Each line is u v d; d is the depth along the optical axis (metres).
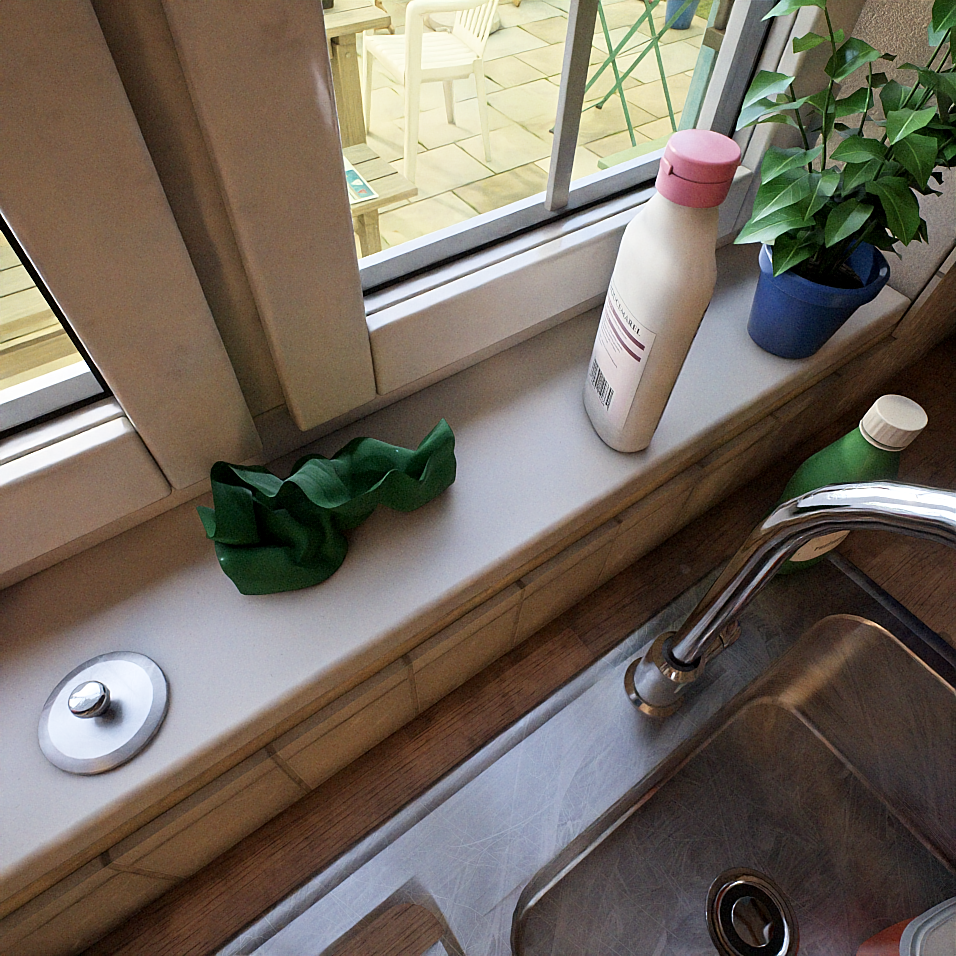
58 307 0.312
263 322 0.359
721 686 0.548
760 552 0.338
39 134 0.232
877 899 0.621
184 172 0.292
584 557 0.502
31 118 0.228
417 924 0.440
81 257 0.269
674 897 0.615
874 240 0.481
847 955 0.593
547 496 0.455
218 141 0.272
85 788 0.330
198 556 0.415
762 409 0.561
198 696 0.361
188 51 0.244
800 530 0.308
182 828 0.379
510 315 0.477
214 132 0.269
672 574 0.614
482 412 0.501
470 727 0.521
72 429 0.347
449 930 0.437
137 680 0.357
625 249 0.392
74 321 0.287
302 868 0.457
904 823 0.662
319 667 0.374
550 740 0.515
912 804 0.648
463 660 0.495
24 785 0.330
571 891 0.615
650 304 0.377
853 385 0.674
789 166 0.424
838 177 0.453
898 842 0.652
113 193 0.260
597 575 0.567
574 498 0.455
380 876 0.454
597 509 0.466
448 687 0.522
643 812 0.659
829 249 0.489
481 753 0.505
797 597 0.602
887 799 0.672
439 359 0.462
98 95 0.235
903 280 0.617
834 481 0.512
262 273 0.327
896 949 0.532
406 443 0.479
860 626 0.598
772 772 0.688
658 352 0.396
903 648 0.578
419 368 0.455
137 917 0.436
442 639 0.435
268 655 0.377
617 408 0.449
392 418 0.494
